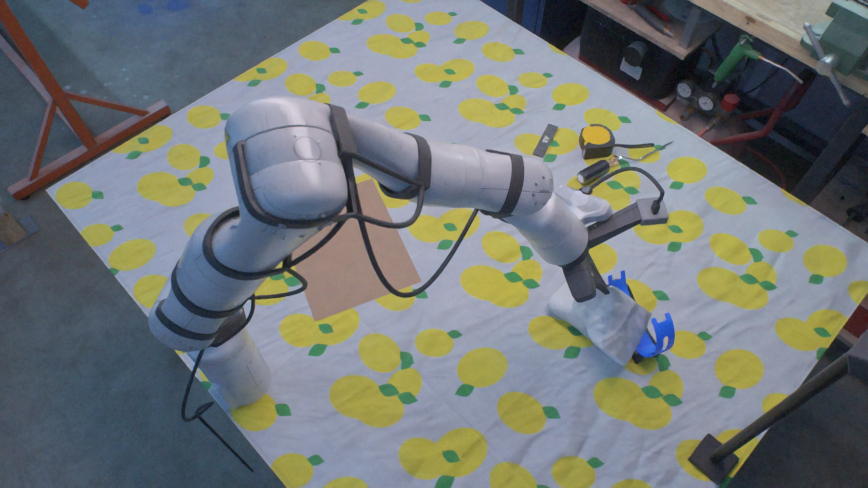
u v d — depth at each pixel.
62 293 2.009
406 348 1.150
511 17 1.980
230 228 0.611
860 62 1.214
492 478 1.027
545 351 1.147
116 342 1.918
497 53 1.581
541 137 1.421
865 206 1.950
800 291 1.215
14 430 1.771
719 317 1.185
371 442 1.058
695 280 1.228
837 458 1.732
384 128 0.600
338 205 0.523
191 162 1.387
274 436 1.063
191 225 1.296
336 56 1.574
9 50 2.558
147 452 1.740
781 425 1.783
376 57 1.572
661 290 1.216
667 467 1.036
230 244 0.574
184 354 1.143
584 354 1.144
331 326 1.174
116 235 1.283
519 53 1.581
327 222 0.531
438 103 1.486
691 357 1.141
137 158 1.394
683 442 1.058
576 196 0.889
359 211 0.564
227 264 0.609
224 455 1.736
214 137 1.427
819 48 1.195
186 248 0.677
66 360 1.886
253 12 2.769
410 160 0.618
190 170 1.375
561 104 1.485
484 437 1.063
